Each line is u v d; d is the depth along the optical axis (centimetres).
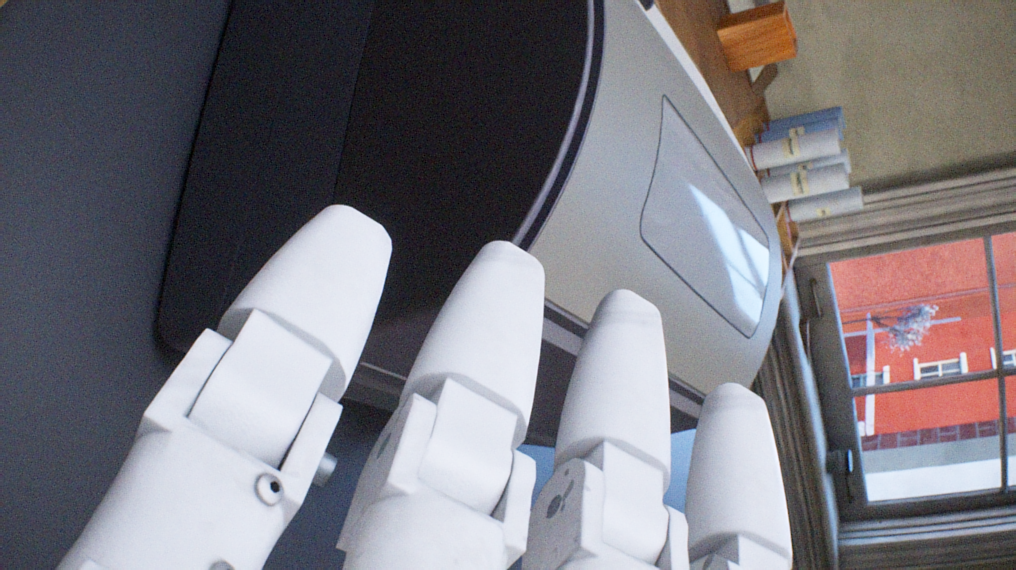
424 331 24.6
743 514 9.1
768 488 9.7
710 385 35.3
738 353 36.2
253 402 6.4
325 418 6.7
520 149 23.4
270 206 29.1
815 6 154.8
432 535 6.3
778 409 193.7
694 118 30.1
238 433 6.3
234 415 6.3
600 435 8.9
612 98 23.8
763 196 40.0
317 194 27.7
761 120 149.8
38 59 28.3
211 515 5.3
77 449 27.8
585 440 9.0
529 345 9.1
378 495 6.7
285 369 7.0
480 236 23.1
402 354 26.5
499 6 26.0
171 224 33.6
